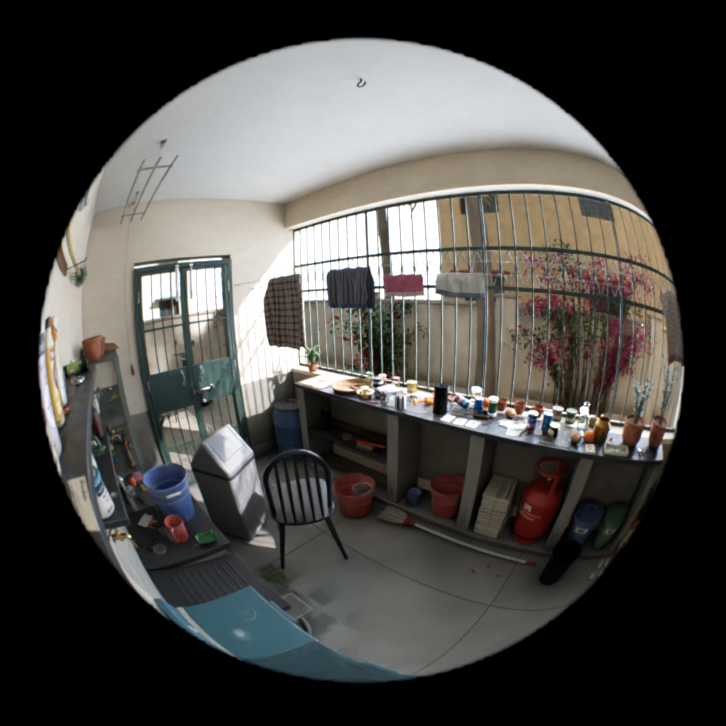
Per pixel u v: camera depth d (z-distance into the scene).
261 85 0.771
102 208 1.375
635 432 1.086
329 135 1.505
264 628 0.537
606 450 1.176
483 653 0.654
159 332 5.697
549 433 1.527
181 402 2.456
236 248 2.710
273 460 1.468
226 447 1.890
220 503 1.851
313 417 2.971
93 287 1.624
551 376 4.005
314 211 2.754
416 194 2.035
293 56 0.526
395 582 1.549
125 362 2.006
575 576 1.050
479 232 3.924
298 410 3.078
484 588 1.352
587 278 3.265
